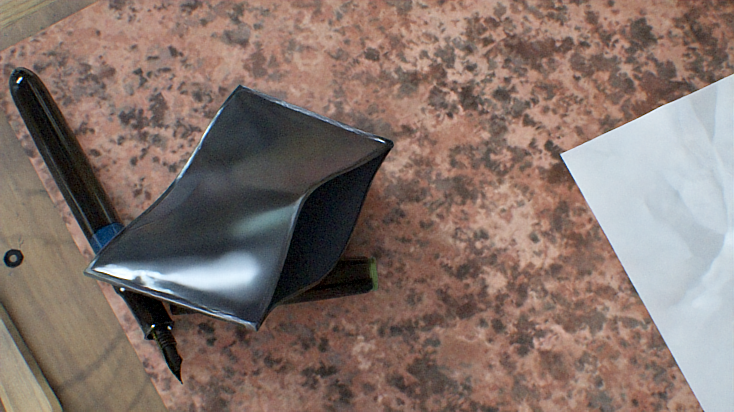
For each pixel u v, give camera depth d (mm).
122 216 568
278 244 510
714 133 578
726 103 583
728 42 593
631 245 563
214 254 522
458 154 576
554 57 590
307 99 584
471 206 569
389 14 597
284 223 512
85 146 577
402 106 583
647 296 556
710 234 564
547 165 575
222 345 551
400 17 596
